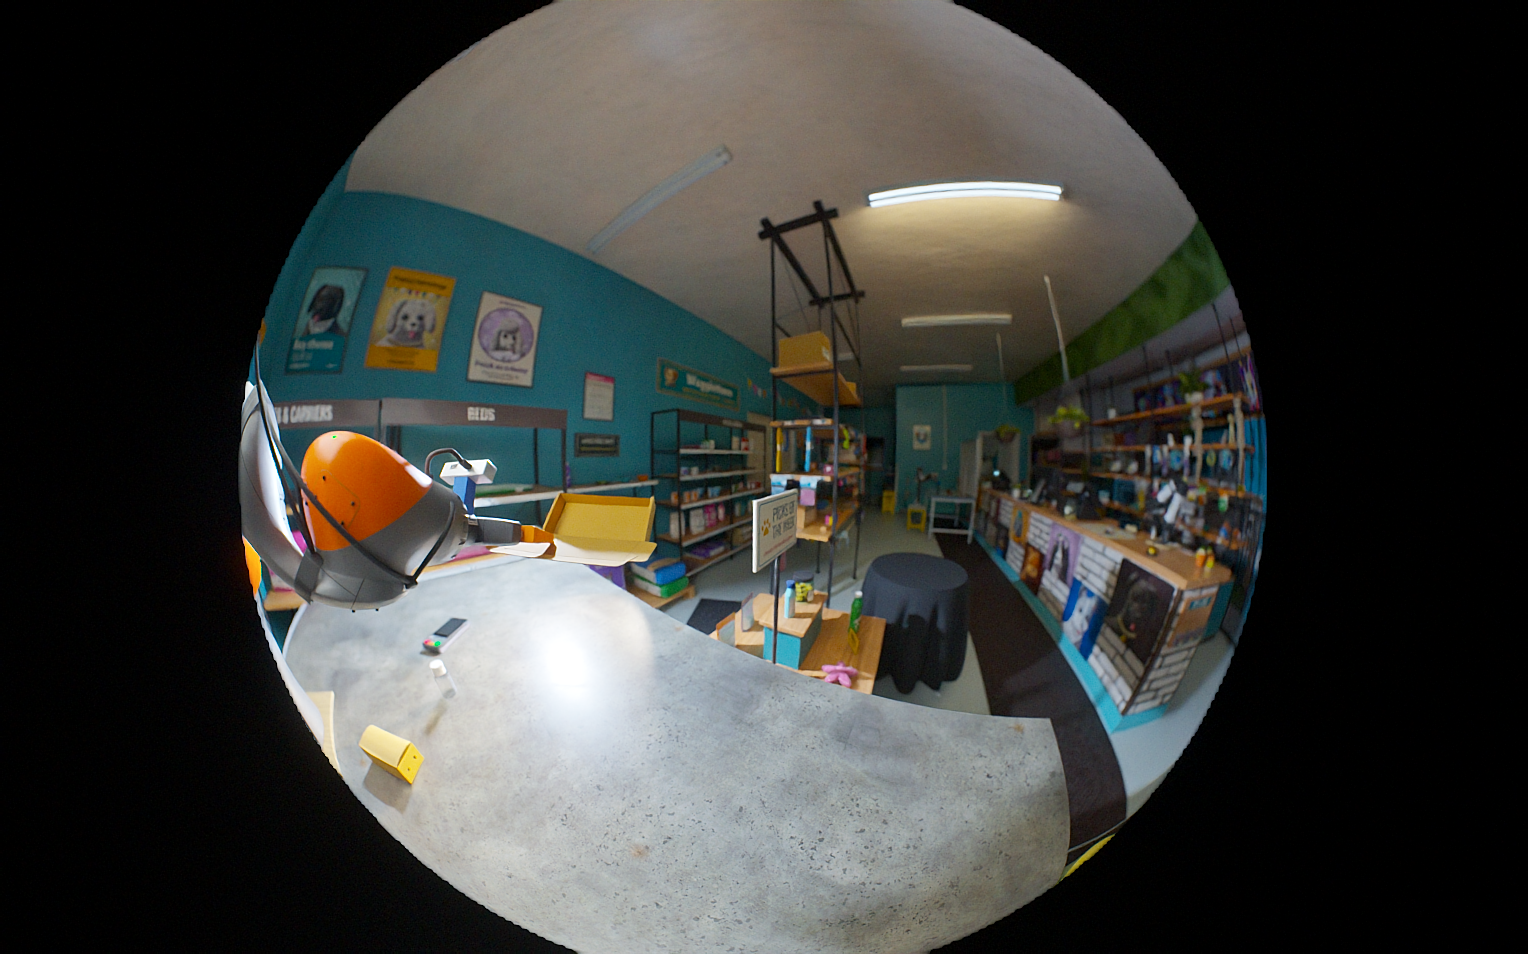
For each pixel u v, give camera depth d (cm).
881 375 588.0
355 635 22.7
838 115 75.6
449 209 79.1
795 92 63.8
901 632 120.6
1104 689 55.2
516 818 12.3
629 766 28.4
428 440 112.2
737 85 60.3
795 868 13.4
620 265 216.3
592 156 93.0
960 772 22.6
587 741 31.3
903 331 355.1
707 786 26.8
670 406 313.3
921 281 228.9
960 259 179.4
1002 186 83.7
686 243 197.1
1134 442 154.9
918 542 404.6
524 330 162.2
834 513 173.5
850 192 135.0
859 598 109.7
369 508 9.9
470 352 129.3
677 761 31.0
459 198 77.3
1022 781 15.5
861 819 19.6
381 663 22.7
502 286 138.6
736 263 230.5
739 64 47.0
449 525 19.5
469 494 27.0
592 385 223.6
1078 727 50.8
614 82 46.4
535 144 68.5
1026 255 141.1
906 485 650.4
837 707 43.2
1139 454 258.2
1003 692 99.9
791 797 24.9
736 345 428.0
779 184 134.4
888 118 70.4
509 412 117.3
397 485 13.2
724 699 46.5
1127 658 48.7
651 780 26.6
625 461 262.8
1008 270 170.0
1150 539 67.8
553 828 13.5
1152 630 37.7
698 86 59.3
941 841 12.3
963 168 88.0
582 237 166.8
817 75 51.5
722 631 97.8
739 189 139.5
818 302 292.7
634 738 34.3
